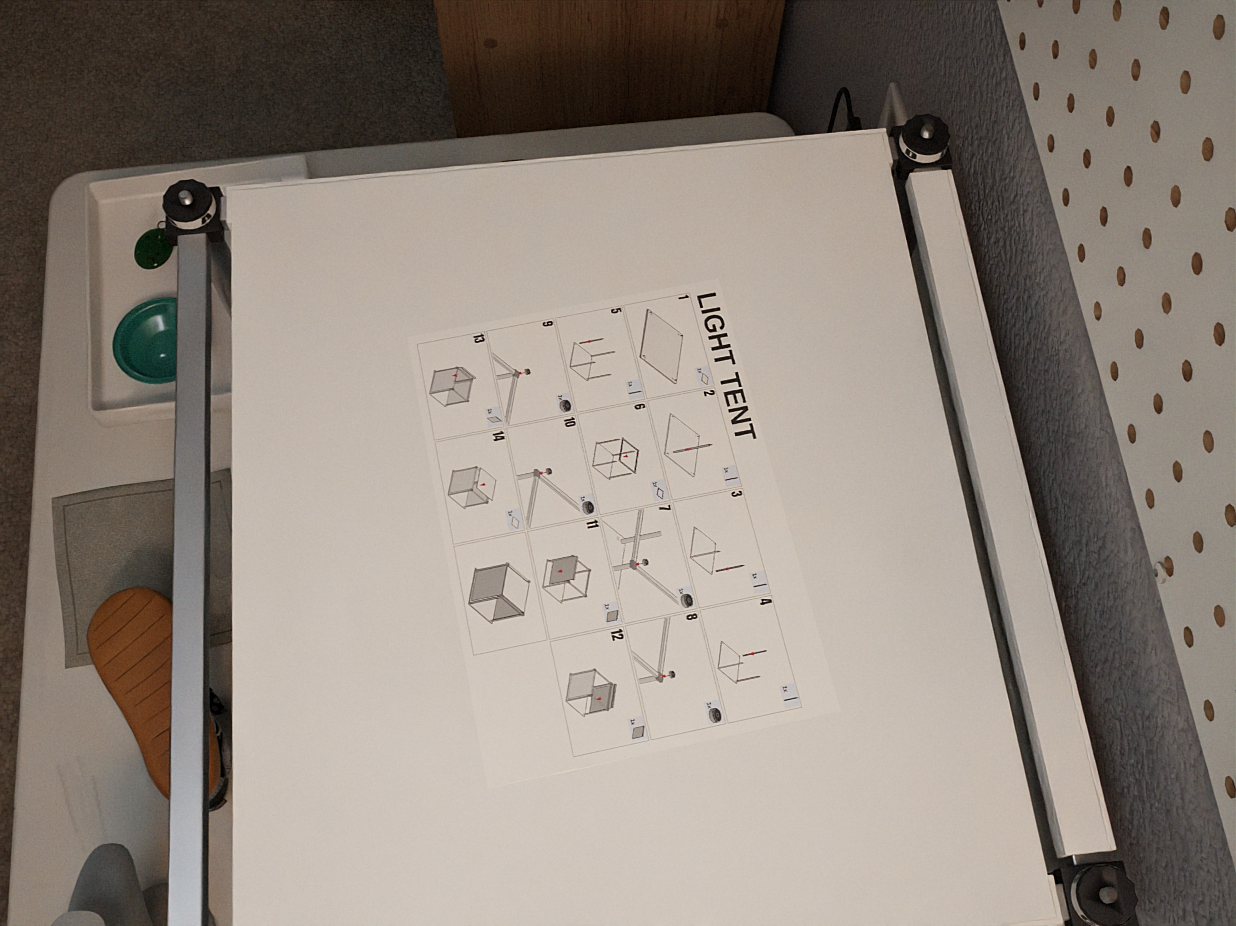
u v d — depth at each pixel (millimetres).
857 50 920
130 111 2000
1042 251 623
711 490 597
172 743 559
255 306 632
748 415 611
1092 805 549
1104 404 571
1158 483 473
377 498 595
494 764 551
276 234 647
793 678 565
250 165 1052
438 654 569
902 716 559
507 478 598
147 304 1006
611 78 1160
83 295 1038
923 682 565
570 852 538
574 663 567
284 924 527
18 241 1914
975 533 675
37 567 955
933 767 552
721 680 564
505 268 640
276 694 562
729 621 574
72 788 896
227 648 933
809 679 565
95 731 911
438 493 596
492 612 575
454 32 1086
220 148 1976
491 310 631
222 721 914
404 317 630
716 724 557
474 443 605
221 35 2054
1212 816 510
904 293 636
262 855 537
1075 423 604
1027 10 550
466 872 535
